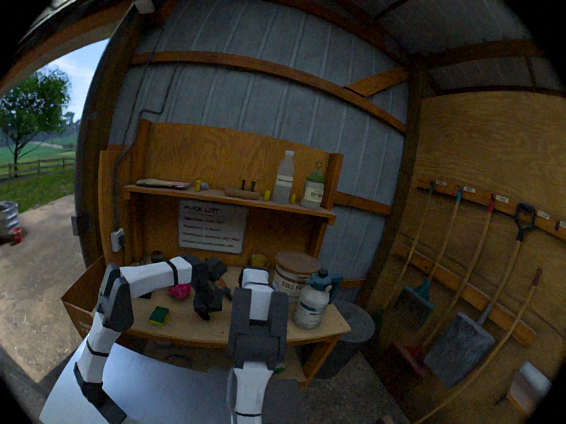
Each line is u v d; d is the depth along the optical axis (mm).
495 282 475
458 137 748
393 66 1041
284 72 890
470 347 460
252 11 683
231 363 872
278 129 1058
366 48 939
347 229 1404
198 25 645
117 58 463
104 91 523
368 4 672
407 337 991
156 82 744
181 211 873
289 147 915
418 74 948
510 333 245
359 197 1294
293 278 793
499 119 392
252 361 250
